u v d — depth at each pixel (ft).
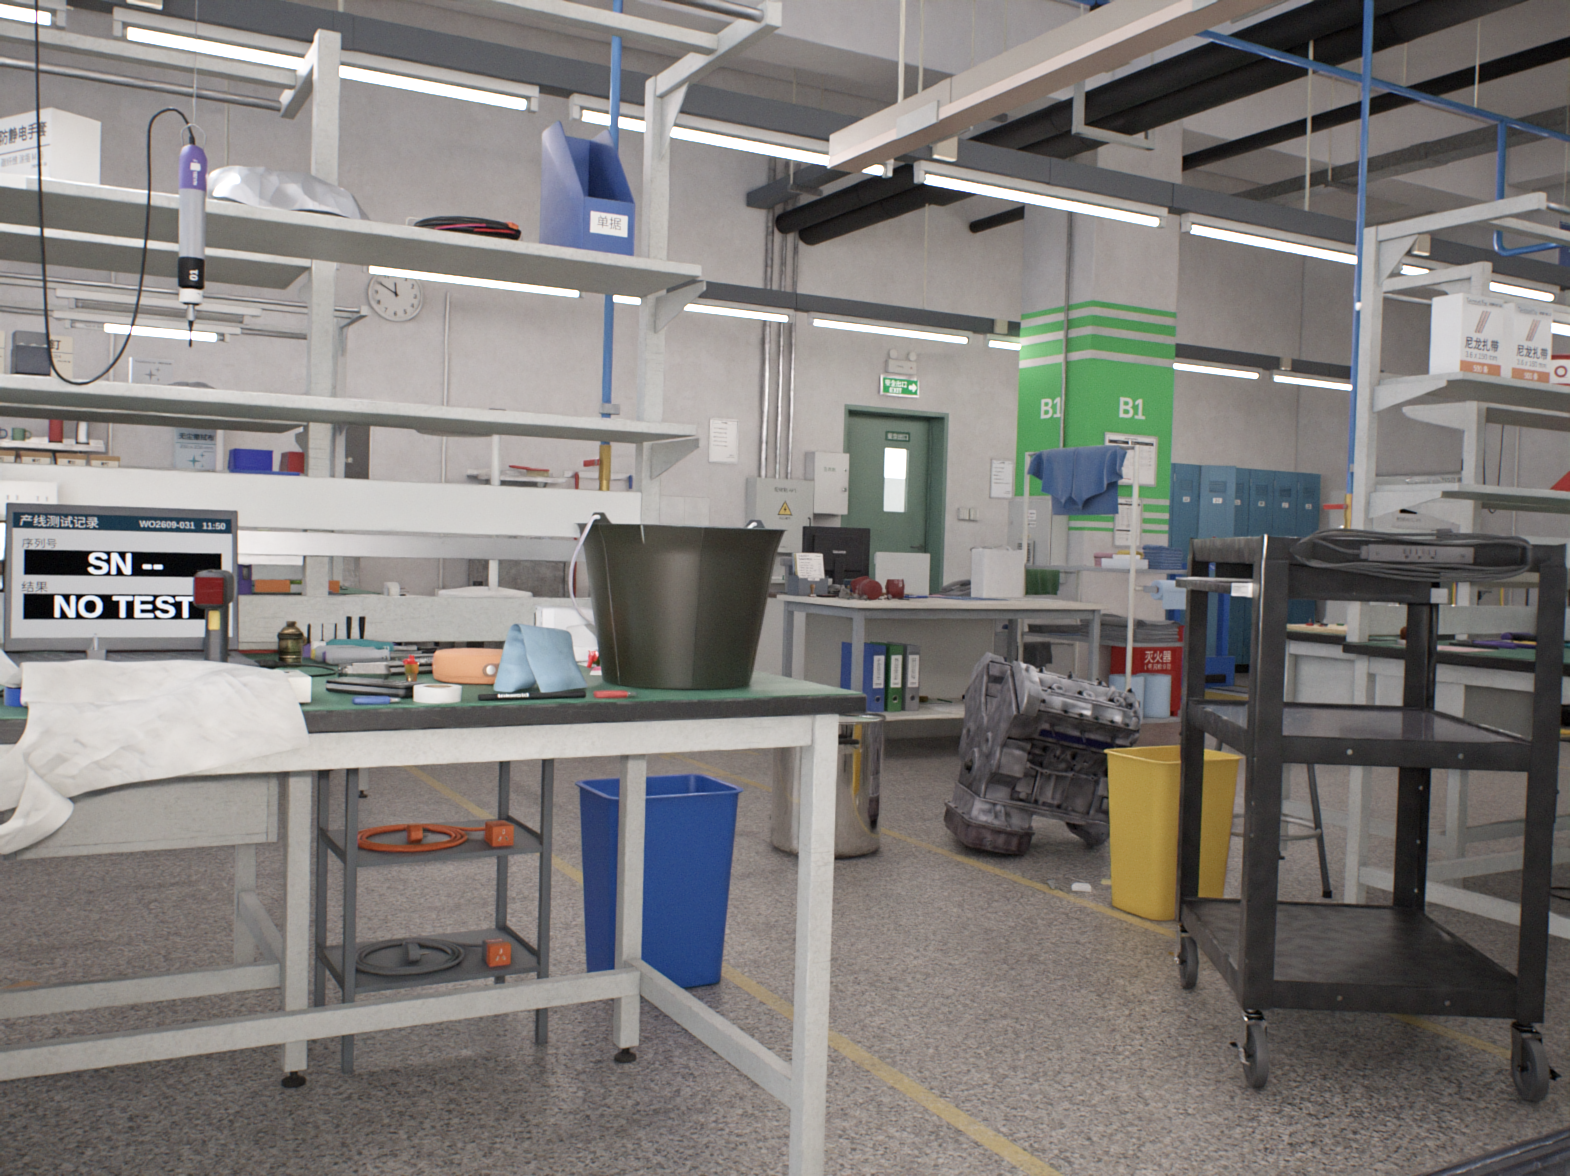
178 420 8.015
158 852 14.049
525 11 7.403
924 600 22.151
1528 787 8.596
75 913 11.751
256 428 8.481
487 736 5.926
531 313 30.949
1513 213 10.837
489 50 14.247
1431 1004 8.687
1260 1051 8.565
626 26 7.628
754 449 33.786
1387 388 11.885
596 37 31.209
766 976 10.677
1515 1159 2.430
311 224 6.963
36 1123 7.615
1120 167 28.734
